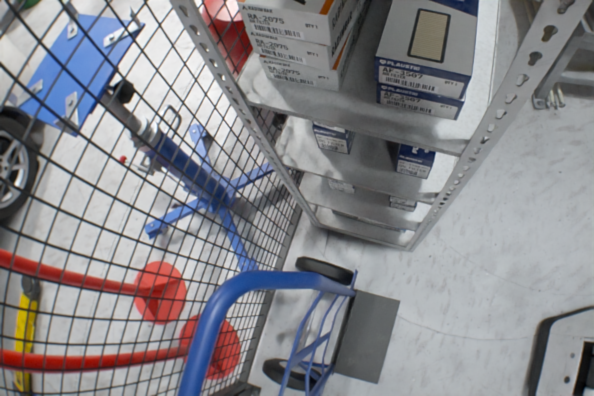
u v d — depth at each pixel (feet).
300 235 5.139
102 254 4.789
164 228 4.918
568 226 5.229
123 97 2.233
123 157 3.342
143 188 5.359
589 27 4.452
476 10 1.797
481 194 5.474
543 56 1.077
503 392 4.113
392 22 1.739
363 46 2.182
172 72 6.440
